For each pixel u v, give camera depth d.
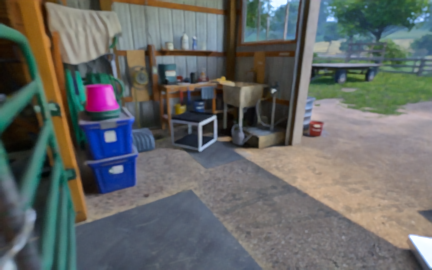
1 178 0.552
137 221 1.863
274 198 2.182
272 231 1.770
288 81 3.533
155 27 3.715
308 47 3.030
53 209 1.044
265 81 3.971
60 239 1.128
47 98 1.494
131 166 2.268
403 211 2.012
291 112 3.323
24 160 2.732
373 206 2.076
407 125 4.587
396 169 2.769
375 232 1.767
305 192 2.282
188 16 3.950
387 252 1.586
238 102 3.685
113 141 2.107
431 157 3.112
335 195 2.237
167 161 2.937
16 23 1.317
